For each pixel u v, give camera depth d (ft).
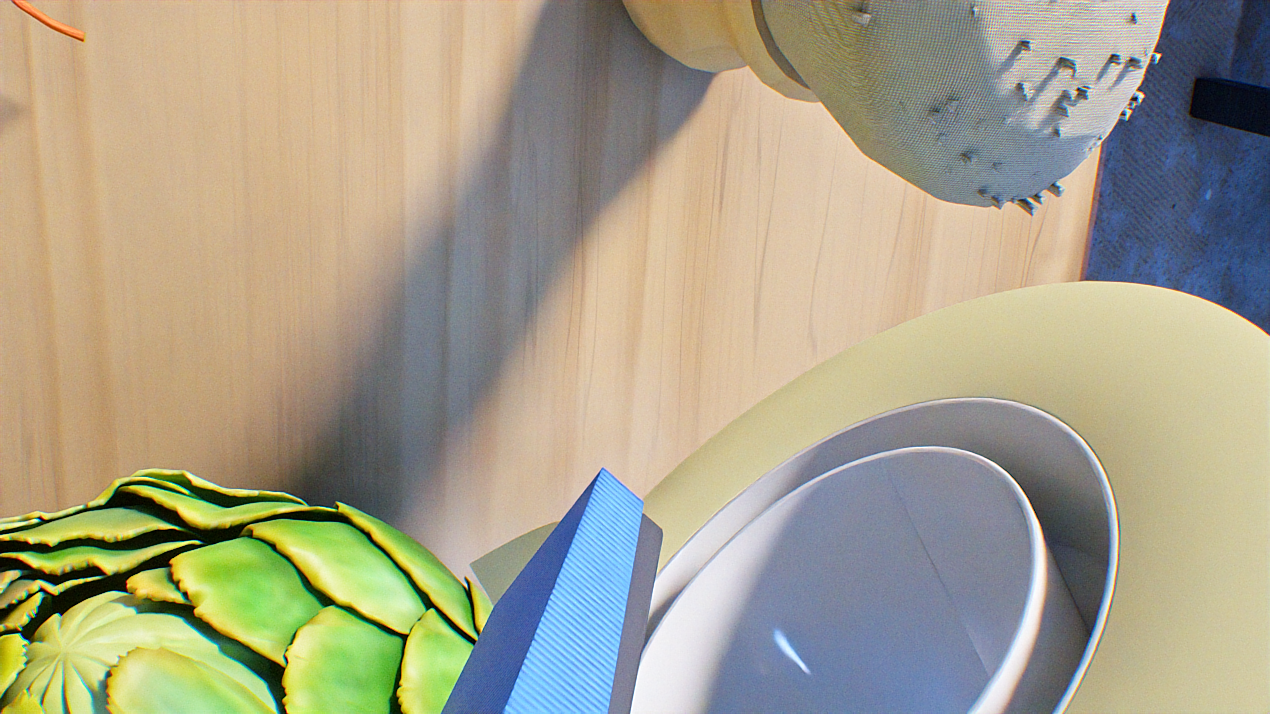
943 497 0.241
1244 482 0.179
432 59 0.641
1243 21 4.820
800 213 0.758
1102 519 0.220
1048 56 0.400
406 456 0.696
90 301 0.607
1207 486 0.183
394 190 0.651
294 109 0.620
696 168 0.721
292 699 0.435
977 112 0.407
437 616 0.505
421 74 0.640
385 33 0.628
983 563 0.244
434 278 0.674
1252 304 5.283
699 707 0.254
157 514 0.500
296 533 0.462
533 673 0.177
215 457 0.653
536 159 0.679
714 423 0.776
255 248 0.631
